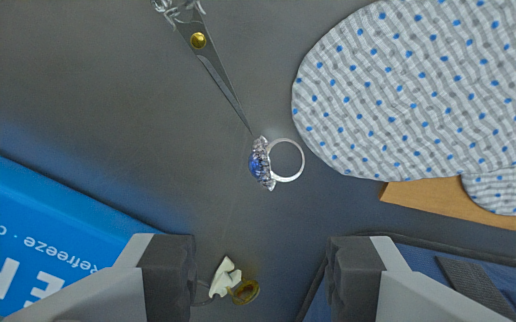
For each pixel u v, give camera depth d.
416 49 0.152
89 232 0.178
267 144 0.173
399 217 0.200
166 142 0.180
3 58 0.161
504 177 0.177
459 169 0.172
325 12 0.151
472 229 0.203
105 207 0.192
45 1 0.150
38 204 0.172
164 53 0.159
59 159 0.185
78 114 0.173
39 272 0.191
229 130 0.176
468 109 0.159
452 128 0.163
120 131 0.177
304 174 0.187
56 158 0.184
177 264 0.080
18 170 0.179
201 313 0.237
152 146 0.181
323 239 0.207
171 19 0.149
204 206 0.197
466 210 0.192
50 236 0.179
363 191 0.192
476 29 0.145
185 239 0.089
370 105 0.165
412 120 0.165
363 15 0.148
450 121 0.162
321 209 0.198
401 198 0.189
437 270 0.188
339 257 0.082
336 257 0.083
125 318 0.076
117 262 0.080
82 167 0.187
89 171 0.188
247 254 0.213
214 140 0.179
